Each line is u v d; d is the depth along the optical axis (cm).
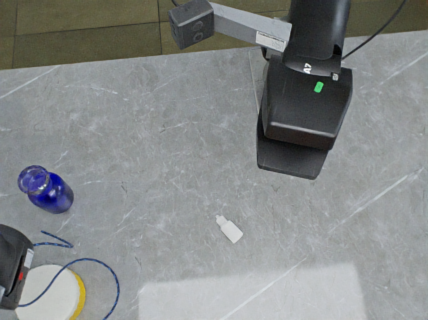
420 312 64.8
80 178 73.7
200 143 75.5
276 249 68.6
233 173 73.4
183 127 76.7
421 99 77.5
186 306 65.9
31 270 63.8
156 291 66.8
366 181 72.3
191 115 77.5
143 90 79.5
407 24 174.6
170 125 76.9
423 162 73.2
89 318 65.6
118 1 182.3
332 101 38.5
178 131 76.4
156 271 67.9
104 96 79.3
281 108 38.1
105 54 173.0
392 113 76.6
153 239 69.7
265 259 68.1
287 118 37.7
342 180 72.5
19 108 78.8
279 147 43.5
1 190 73.3
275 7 179.2
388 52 81.2
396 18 175.8
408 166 73.1
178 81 80.0
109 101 78.9
